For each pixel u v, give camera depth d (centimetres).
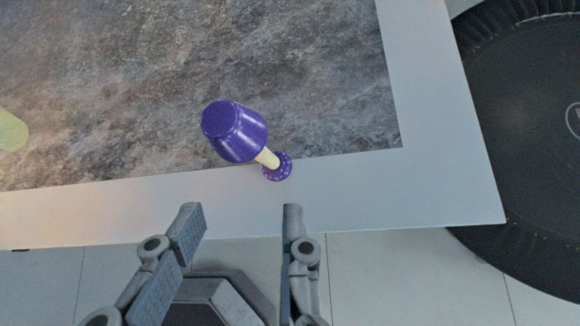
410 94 29.8
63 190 37.6
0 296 120.9
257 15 37.5
